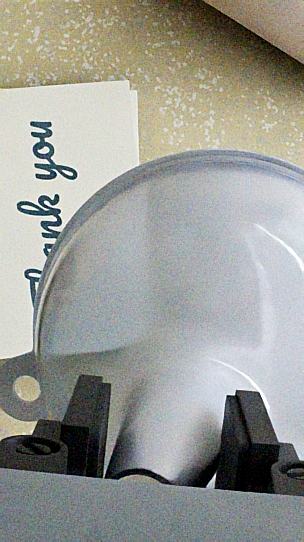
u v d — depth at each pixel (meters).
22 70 0.379
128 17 0.390
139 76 0.391
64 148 0.368
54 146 0.367
